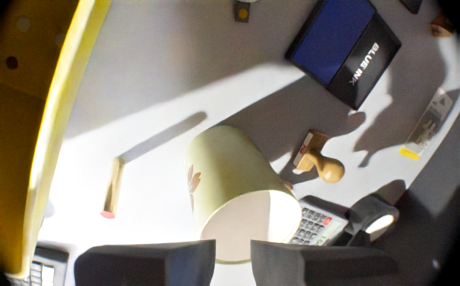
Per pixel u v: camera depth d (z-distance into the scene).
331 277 0.057
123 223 0.309
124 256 0.059
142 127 0.250
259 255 0.104
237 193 0.171
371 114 0.330
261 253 0.101
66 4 0.175
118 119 0.239
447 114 0.389
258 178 0.184
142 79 0.226
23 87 0.195
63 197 0.266
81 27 0.060
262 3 0.219
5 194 0.130
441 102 0.366
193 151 0.253
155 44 0.214
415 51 0.295
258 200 0.270
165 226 0.331
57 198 0.264
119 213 0.299
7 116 0.169
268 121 0.289
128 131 0.248
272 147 0.311
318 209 0.384
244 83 0.256
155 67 0.224
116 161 0.251
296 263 0.064
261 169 0.198
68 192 0.264
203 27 0.217
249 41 0.235
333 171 0.262
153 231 0.330
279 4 0.224
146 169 0.277
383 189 0.440
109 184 0.217
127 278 0.059
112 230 0.310
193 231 0.351
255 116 0.280
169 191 0.302
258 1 0.211
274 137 0.303
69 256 0.306
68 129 0.229
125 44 0.207
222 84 0.250
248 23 0.226
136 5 0.193
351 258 0.057
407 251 0.441
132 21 0.199
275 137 0.304
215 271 0.422
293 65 0.260
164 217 0.322
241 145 0.233
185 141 0.272
